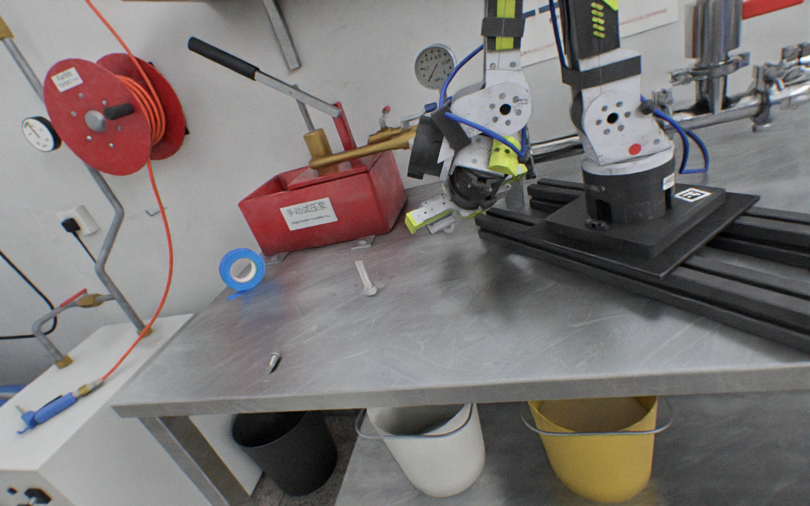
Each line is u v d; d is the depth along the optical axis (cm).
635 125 42.5
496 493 93.1
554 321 45.4
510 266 57.5
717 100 59.1
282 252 87.6
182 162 112.5
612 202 46.3
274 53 92.9
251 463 135.4
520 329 45.9
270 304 69.4
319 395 47.0
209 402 52.2
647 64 79.6
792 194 52.4
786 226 41.3
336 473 133.8
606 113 42.2
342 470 134.1
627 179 44.1
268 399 49.4
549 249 55.0
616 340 40.4
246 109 101.0
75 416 94.6
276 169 107.6
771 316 34.3
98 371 110.2
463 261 62.6
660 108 61.2
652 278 42.5
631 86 41.2
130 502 97.8
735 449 86.2
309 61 92.2
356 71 91.2
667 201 46.3
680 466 86.5
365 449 114.1
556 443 80.7
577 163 82.6
